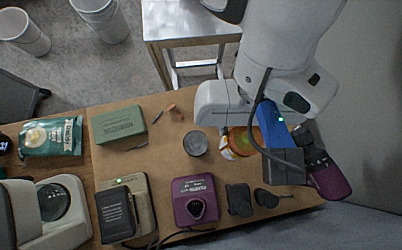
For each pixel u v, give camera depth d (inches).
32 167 24.48
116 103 24.16
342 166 22.46
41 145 23.26
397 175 16.38
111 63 63.64
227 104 10.92
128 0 68.32
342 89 20.05
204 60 58.25
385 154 17.02
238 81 10.10
